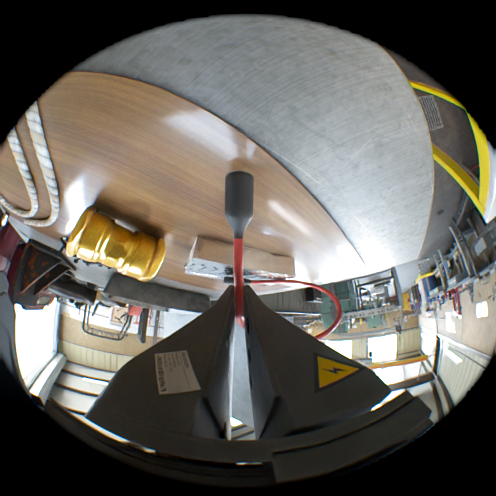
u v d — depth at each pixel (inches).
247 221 2.97
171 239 5.80
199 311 15.45
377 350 257.72
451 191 25.06
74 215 4.04
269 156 2.68
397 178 2.60
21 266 4.62
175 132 2.11
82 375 97.00
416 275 125.41
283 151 2.63
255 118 2.00
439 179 24.18
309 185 3.40
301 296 29.86
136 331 235.71
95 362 151.48
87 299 16.94
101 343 176.61
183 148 2.47
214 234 5.41
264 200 3.86
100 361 160.03
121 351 196.01
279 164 2.84
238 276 3.05
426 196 2.73
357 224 4.58
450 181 21.82
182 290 15.72
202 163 2.85
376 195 3.30
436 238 55.29
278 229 5.01
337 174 2.97
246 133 2.30
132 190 3.40
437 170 21.76
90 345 158.98
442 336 73.85
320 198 3.75
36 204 2.60
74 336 143.73
